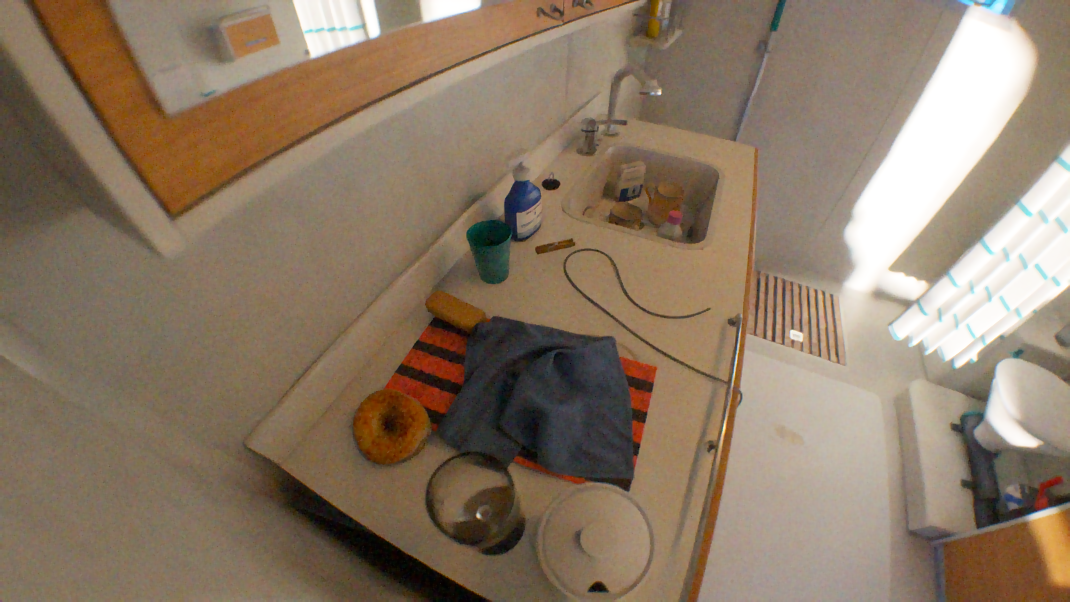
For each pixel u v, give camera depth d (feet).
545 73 2.313
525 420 1.401
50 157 0.447
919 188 4.316
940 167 3.999
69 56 0.275
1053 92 2.738
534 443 1.372
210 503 0.715
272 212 1.020
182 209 0.469
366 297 1.544
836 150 4.563
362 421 1.328
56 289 0.563
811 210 5.328
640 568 0.919
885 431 4.092
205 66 0.416
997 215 3.946
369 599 0.794
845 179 4.766
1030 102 2.950
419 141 1.508
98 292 0.647
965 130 3.559
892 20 3.235
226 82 0.451
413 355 1.649
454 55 0.896
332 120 0.658
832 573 3.082
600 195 3.105
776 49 4.063
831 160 4.687
